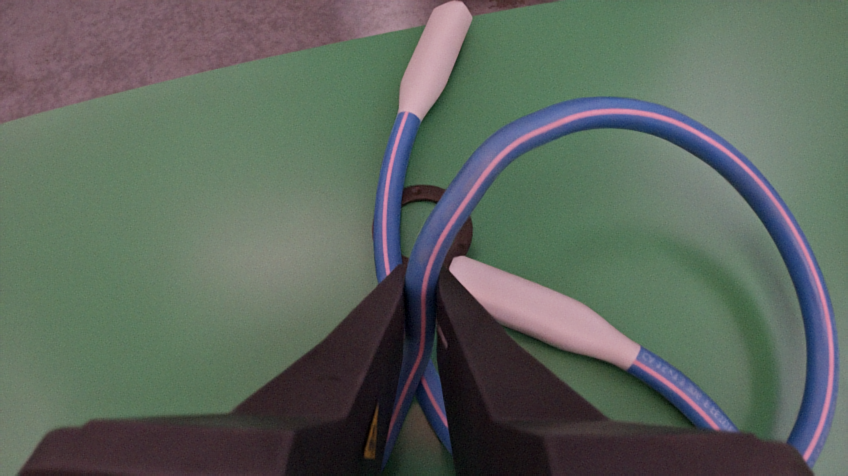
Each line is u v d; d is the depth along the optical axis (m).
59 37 1.203
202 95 0.173
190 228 0.154
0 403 0.135
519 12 0.183
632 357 0.125
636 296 0.141
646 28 0.178
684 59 0.172
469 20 0.170
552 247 0.147
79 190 0.161
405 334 0.123
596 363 0.134
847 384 0.128
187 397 0.134
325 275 0.146
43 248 0.153
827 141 0.158
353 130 0.165
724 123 0.162
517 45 0.177
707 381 0.131
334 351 0.088
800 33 0.176
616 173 0.156
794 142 0.158
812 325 0.121
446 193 0.112
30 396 0.135
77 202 0.159
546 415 0.073
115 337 0.141
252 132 0.166
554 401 0.076
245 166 0.161
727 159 0.125
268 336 0.140
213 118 0.169
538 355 0.135
